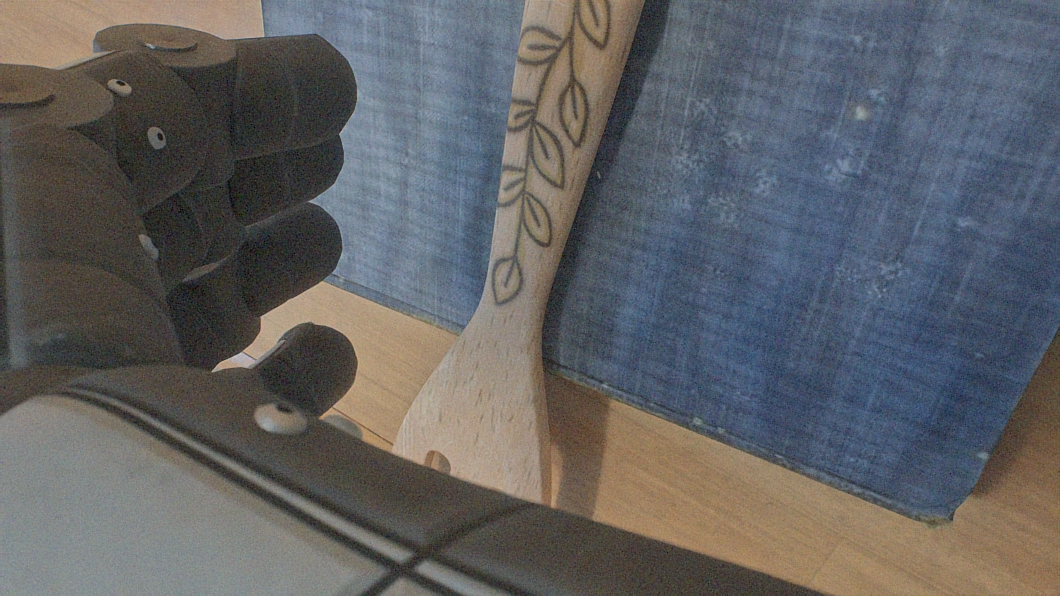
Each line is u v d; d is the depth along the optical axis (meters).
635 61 0.168
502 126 0.191
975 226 0.151
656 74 0.168
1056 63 0.134
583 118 0.168
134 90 0.097
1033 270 0.150
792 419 0.189
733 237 0.176
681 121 0.170
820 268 0.169
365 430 0.301
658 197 0.180
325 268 0.183
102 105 0.088
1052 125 0.138
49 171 0.073
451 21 0.185
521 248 0.192
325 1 0.200
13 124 0.078
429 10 0.187
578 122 0.168
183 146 0.103
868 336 0.171
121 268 0.066
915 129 0.148
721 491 0.228
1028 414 0.176
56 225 0.066
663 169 0.176
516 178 0.183
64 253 0.063
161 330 0.064
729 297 0.183
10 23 0.289
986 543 0.195
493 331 0.211
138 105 0.097
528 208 0.185
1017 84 0.138
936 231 0.155
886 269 0.163
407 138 0.207
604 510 0.255
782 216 0.168
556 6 0.157
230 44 0.116
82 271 0.062
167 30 0.115
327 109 0.126
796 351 0.181
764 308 0.180
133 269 0.068
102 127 0.086
